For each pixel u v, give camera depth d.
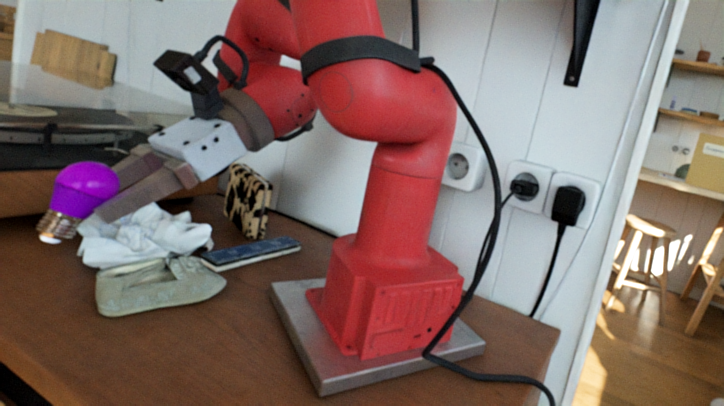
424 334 0.447
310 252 0.649
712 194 2.055
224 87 0.524
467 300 0.397
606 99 0.587
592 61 0.592
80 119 0.702
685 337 2.145
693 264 2.744
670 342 2.050
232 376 0.371
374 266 0.439
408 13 0.696
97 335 0.381
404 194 0.439
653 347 1.959
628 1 0.572
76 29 1.037
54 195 0.374
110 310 0.404
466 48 0.661
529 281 0.637
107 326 0.395
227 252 0.559
